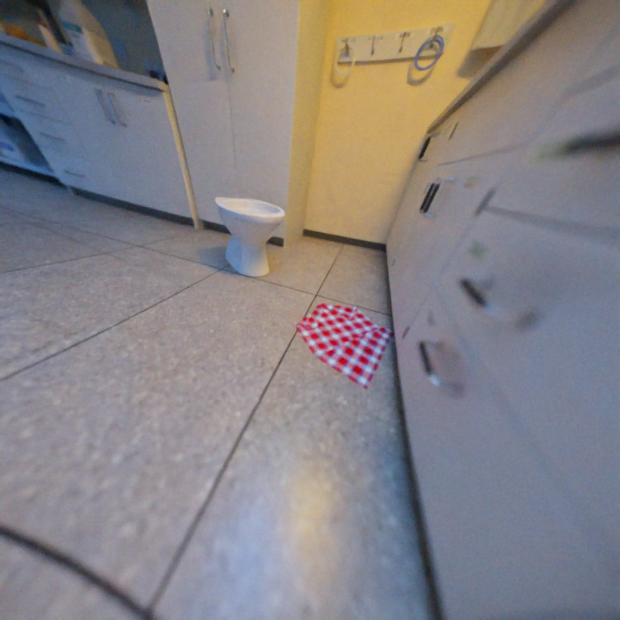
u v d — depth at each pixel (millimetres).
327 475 502
